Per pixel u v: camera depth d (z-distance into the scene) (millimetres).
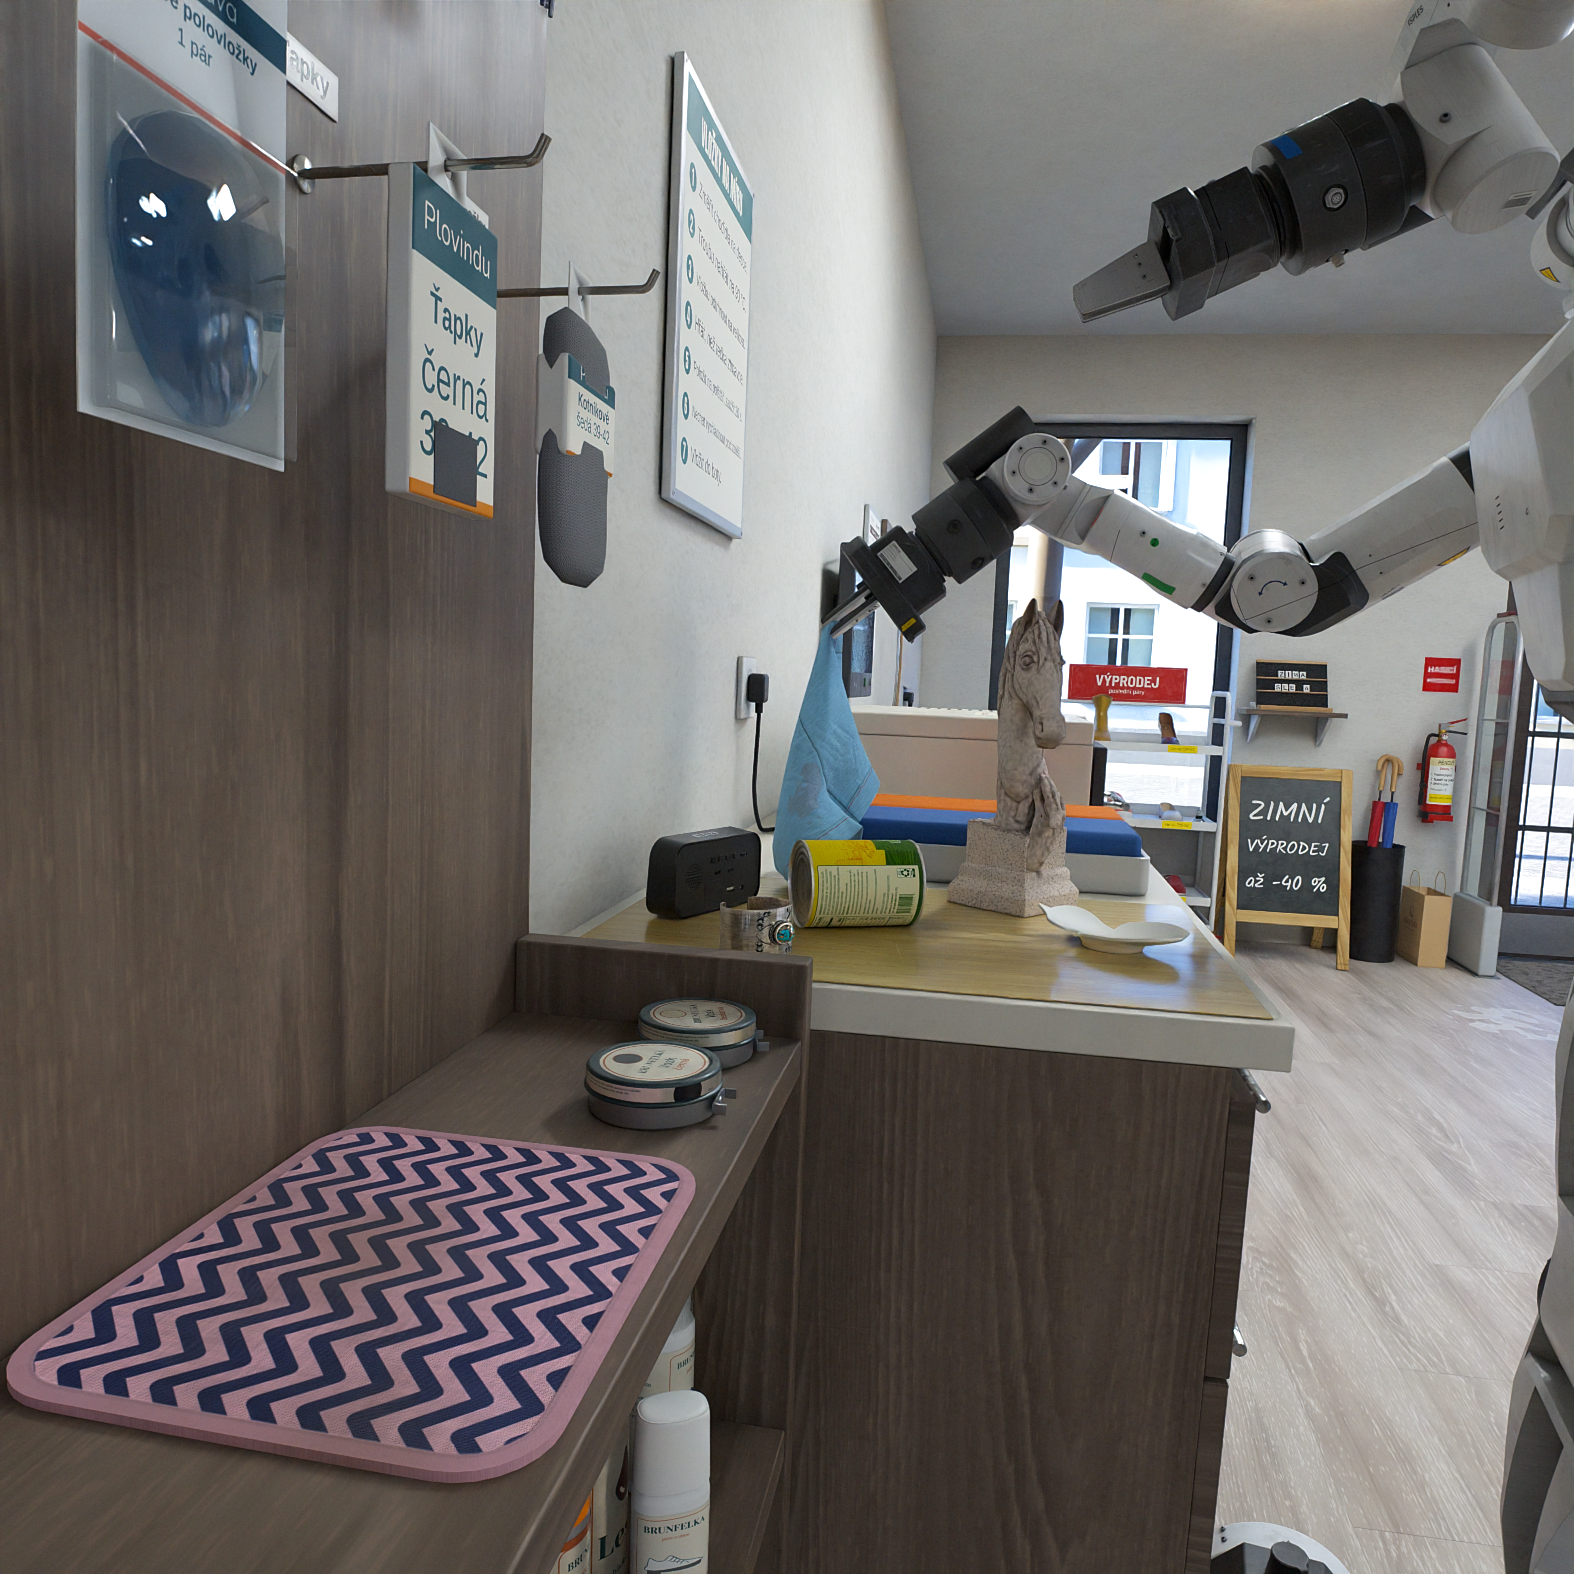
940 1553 823
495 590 713
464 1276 430
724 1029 675
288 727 509
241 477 467
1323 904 4699
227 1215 468
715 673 1390
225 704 466
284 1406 349
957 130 3208
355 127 530
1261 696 4966
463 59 628
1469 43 701
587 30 864
